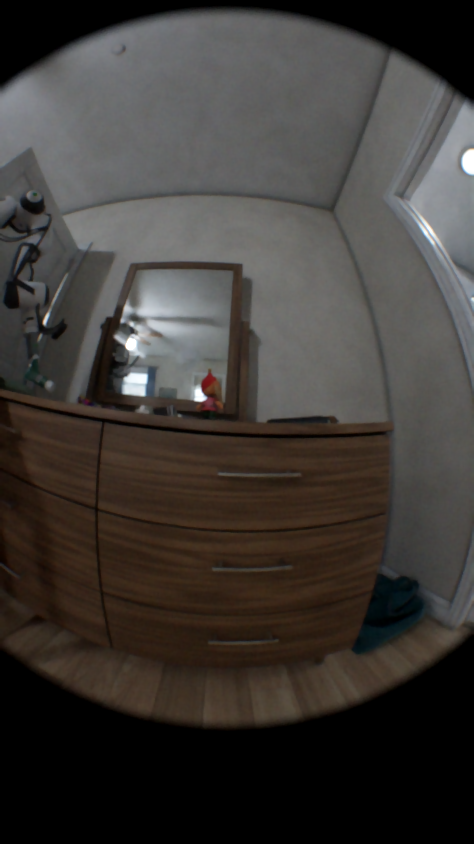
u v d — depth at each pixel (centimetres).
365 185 98.2
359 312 115.2
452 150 50.7
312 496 39.5
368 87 40.5
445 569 31.1
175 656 22.0
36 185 63.5
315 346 106.2
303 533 36.6
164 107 75.4
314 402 96.6
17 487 35.4
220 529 37.0
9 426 40.7
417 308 76.3
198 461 41.7
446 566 31.6
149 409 71.9
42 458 39.1
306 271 123.6
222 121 89.5
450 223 115.2
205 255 125.0
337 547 35.0
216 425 43.3
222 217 140.3
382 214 90.2
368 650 20.3
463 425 48.1
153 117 82.0
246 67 47.3
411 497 66.2
